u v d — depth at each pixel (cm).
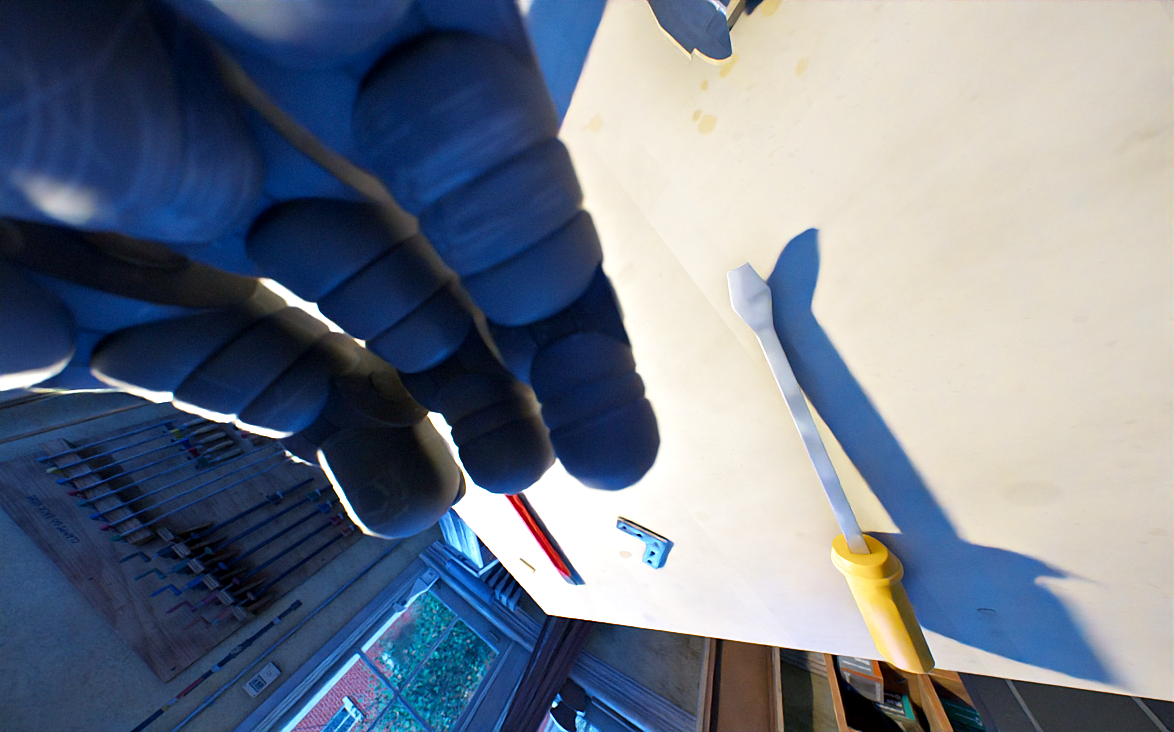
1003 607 17.0
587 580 42.3
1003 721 41.3
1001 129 10.1
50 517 127.0
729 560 26.3
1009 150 10.2
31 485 128.8
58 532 126.0
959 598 18.0
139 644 121.9
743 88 12.6
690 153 14.5
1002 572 16.3
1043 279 11.1
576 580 44.2
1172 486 11.9
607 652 157.9
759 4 11.4
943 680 67.3
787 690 127.7
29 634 111.6
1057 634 16.3
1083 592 14.9
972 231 11.4
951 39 9.8
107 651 118.2
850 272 13.7
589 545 37.4
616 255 18.6
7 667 106.2
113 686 114.9
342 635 154.1
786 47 11.6
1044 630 16.6
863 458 17.0
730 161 13.9
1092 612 15.1
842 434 17.0
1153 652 14.6
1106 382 11.5
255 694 130.3
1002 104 9.9
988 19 9.3
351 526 175.9
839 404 16.4
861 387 15.5
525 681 146.9
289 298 43.8
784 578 24.1
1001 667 18.7
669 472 24.9
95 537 130.4
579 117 16.1
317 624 153.4
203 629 132.5
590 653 158.9
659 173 15.5
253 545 155.4
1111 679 16.1
